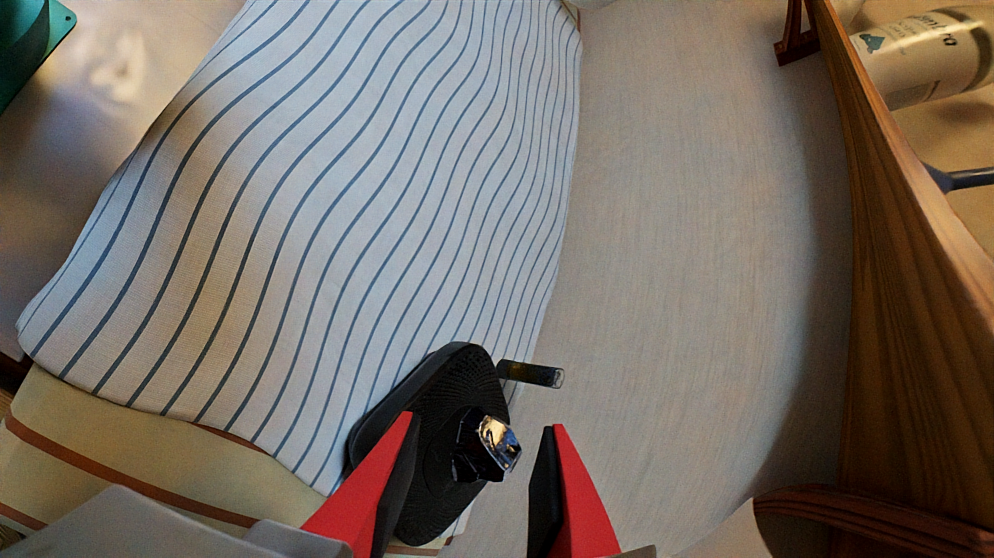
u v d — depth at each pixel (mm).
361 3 311
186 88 248
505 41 402
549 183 396
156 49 365
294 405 234
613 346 320
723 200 274
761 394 131
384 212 286
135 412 196
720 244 260
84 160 323
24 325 193
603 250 391
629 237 368
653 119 406
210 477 205
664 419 227
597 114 497
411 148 308
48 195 306
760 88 253
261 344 232
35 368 186
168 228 218
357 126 287
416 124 314
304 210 258
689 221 307
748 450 103
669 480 180
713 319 233
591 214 431
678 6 422
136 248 206
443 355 246
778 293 165
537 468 68
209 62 255
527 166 380
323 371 246
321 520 52
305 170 263
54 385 181
